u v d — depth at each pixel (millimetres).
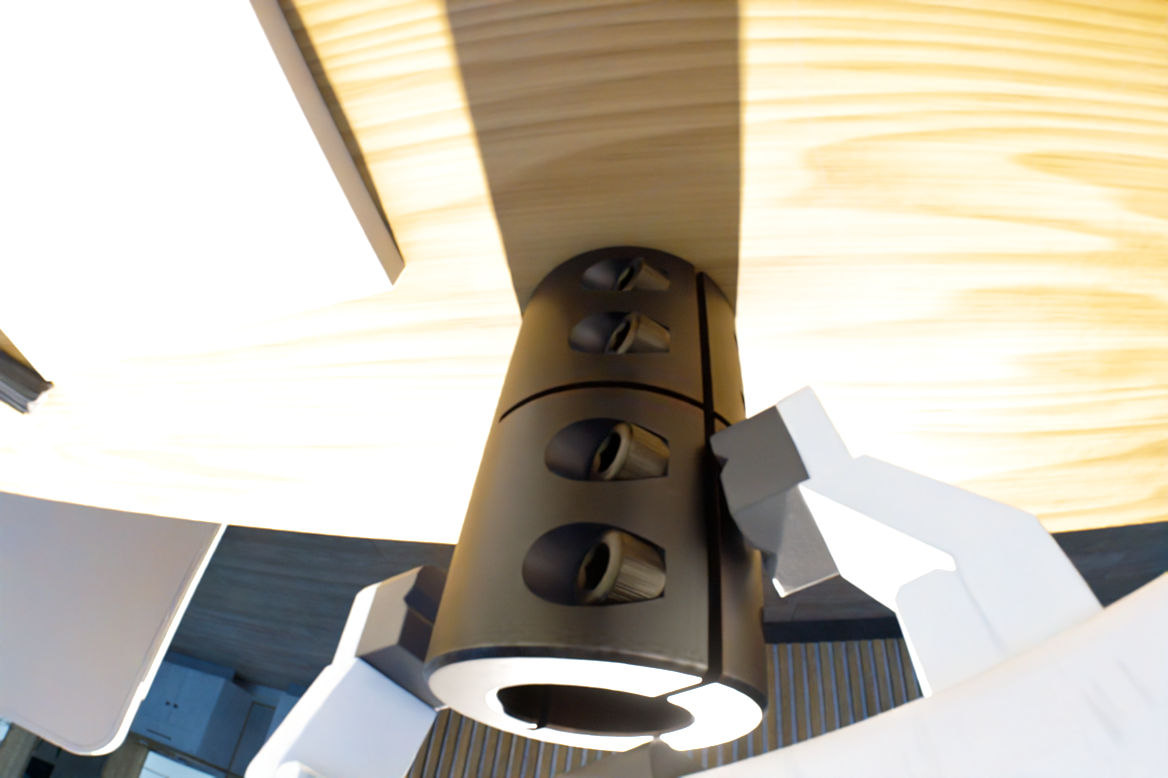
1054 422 123
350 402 149
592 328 92
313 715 71
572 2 78
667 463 70
